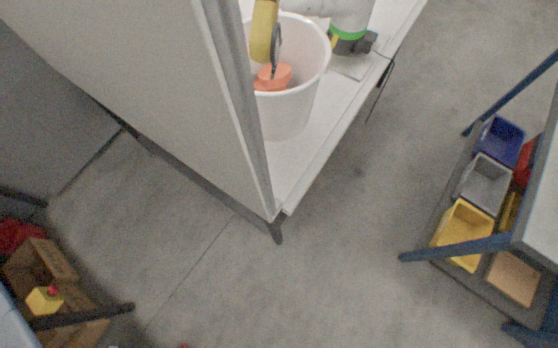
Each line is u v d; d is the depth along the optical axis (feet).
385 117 5.934
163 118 1.329
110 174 5.710
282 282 4.724
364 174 5.436
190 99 0.811
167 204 5.383
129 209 5.377
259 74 2.372
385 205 5.169
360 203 5.210
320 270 4.772
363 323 4.398
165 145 2.276
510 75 6.288
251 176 1.189
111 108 2.609
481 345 4.130
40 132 4.468
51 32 1.304
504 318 4.261
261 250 4.957
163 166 5.720
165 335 4.450
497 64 6.439
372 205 5.182
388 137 5.737
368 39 2.688
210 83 0.621
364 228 5.020
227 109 0.694
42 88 4.099
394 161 5.515
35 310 2.439
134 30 0.624
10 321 2.179
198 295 4.694
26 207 5.252
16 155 4.285
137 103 1.437
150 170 5.698
